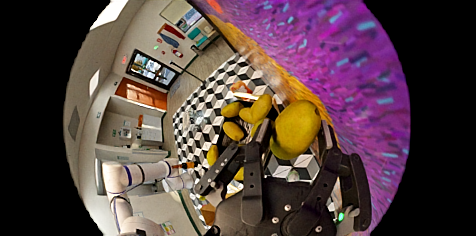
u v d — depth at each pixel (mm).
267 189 53
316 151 392
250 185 54
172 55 2478
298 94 269
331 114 144
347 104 86
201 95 1059
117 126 1746
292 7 56
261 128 103
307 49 103
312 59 109
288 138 85
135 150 1632
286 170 523
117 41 733
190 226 1509
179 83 3169
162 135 3048
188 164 781
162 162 664
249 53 486
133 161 1845
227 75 921
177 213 1558
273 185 54
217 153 404
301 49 116
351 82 60
